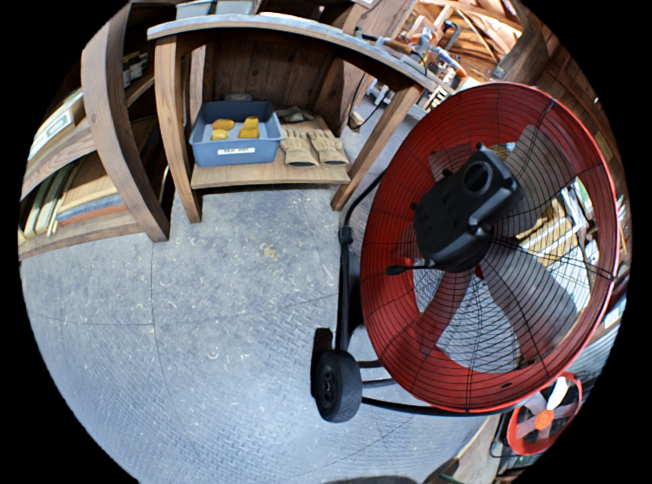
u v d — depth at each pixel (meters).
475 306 0.858
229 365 0.405
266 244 0.634
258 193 0.727
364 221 0.849
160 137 0.522
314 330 0.544
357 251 0.751
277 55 0.574
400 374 0.278
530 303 0.168
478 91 0.223
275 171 0.556
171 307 0.415
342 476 0.263
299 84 0.756
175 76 0.179
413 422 0.438
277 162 0.580
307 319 0.555
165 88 0.185
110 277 0.342
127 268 0.391
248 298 0.525
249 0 0.099
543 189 0.174
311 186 0.846
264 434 0.318
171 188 0.591
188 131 0.687
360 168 0.607
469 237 0.227
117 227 0.334
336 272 0.673
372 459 0.323
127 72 0.131
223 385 0.366
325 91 0.767
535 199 0.195
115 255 0.382
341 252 0.723
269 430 0.331
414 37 1.241
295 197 0.781
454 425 0.438
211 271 0.520
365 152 0.564
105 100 0.087
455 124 0.376
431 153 0.501
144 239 0.463
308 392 0.435
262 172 0.537
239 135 0.565
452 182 0.269
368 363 0.536
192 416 0.269
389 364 0.340
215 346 0.418
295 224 0.715
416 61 1.491
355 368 0.353
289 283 0.595
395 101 0.408
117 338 0.271
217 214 0.619
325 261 0.680
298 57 0.612
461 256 0.251
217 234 0.585
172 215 0.547
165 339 0.361
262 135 0.625
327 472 0.269
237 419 0.321
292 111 0.745
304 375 0.461
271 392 0.403
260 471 0.222
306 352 0.501
